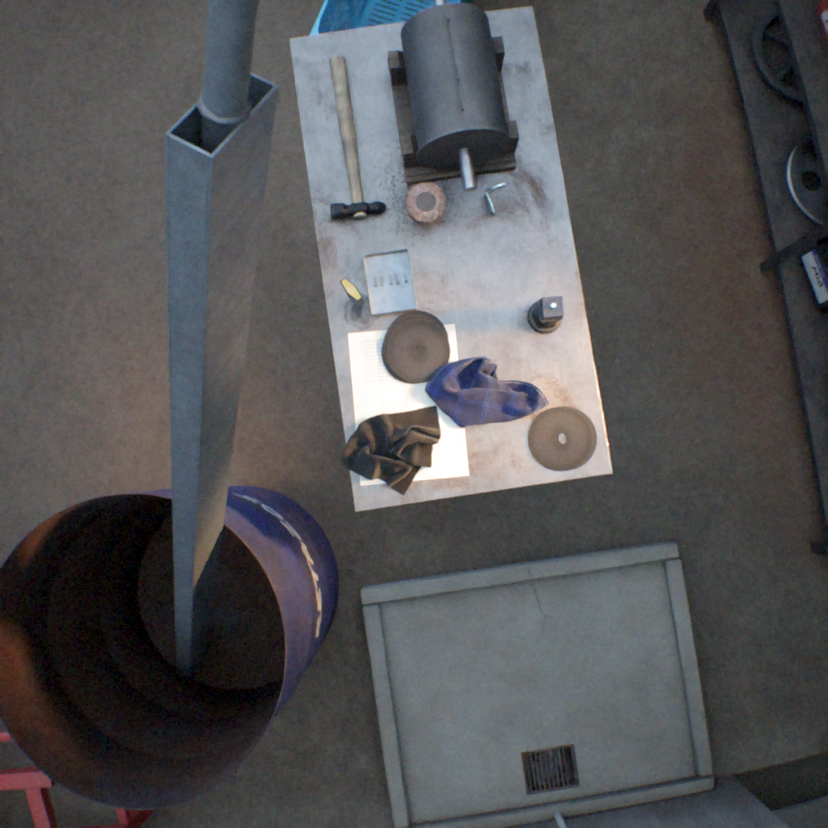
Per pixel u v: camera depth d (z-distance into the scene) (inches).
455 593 88.11
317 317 93.06
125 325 92.89
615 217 94.20
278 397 92.24
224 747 67.20
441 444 60.33
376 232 61.73
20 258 93.52
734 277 93.65
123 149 94.69
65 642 69.98
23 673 61.31
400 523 91.07
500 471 60.21
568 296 61.37
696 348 92.92
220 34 20.81
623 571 88.39
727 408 92.34
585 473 60.22
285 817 88.27
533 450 60.21
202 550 53.49
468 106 54.44
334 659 89.77
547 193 62.05
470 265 61.54
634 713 87.10
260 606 89.54
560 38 96.07
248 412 92.08
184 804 88.32
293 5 96.31
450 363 60.46
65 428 91.85
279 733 89.06
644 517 91.25
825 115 76.24
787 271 88.92
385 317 61.17
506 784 86.41
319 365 92.58
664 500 91.42
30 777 64.90
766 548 91.00
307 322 93.00
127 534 80.55
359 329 61.09
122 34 95.97
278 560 61.96
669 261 93.78
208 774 60.18
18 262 93.48
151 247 93.68
